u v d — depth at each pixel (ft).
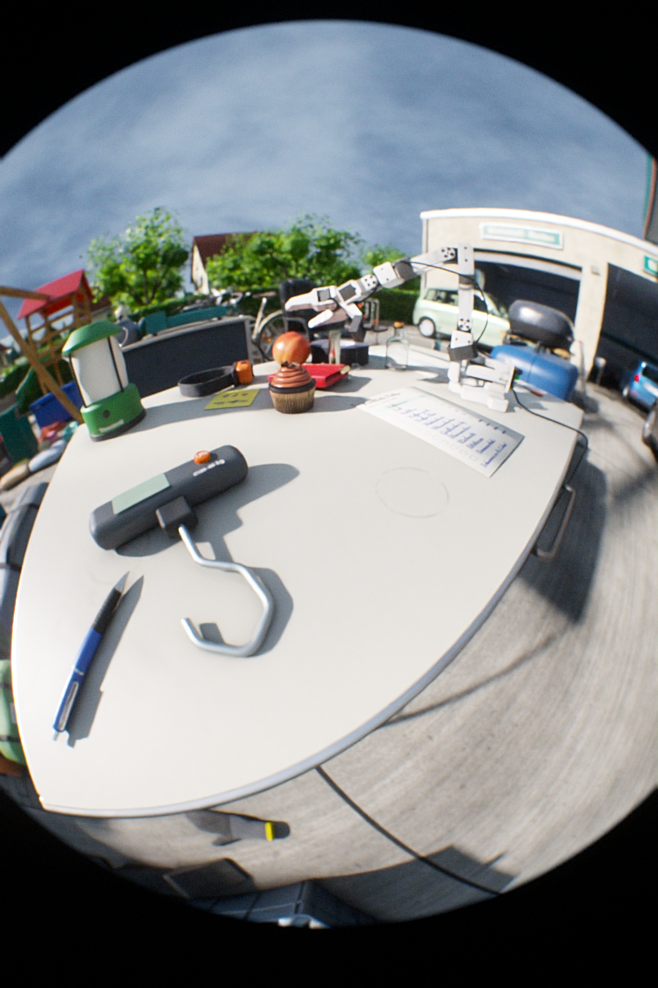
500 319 13.329
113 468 0.809
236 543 0.563
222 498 0.683
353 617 0.427
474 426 0.999
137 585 0.448
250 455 0.849
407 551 0.541
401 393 1.277
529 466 0.786
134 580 0.457
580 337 13.560
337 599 0.458
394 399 1.205
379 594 0.463
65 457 0.904
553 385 1.739
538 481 0.717
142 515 0.524
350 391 1.318
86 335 0.721
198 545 0.552
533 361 1.870
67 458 0.894
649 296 7.407
